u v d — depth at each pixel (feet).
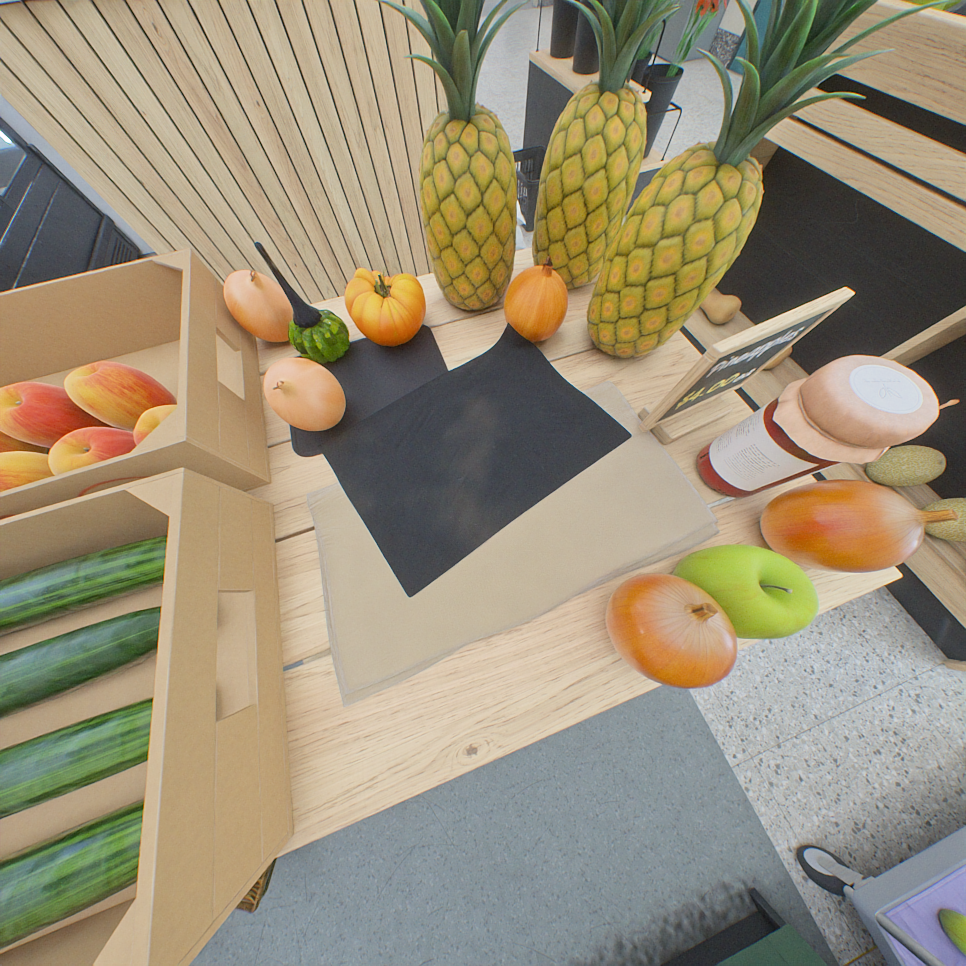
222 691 0.692
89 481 0.665
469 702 0.681
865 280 2.894
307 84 2.253
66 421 0.859
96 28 1.820
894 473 2.731
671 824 2.341
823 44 0.465
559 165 0.872
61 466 0.709
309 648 0.736
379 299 0.973
